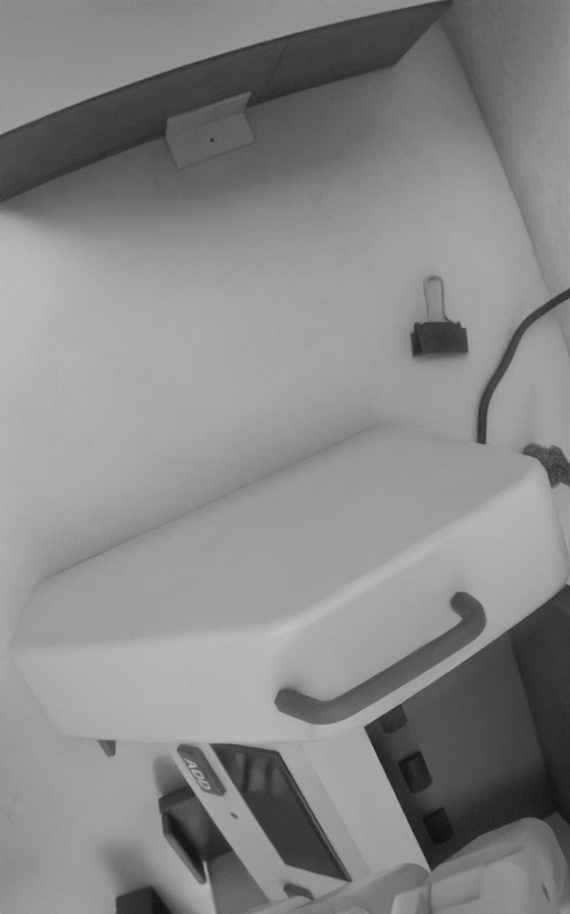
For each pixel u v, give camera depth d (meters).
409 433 0.331
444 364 0.392
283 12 0.231
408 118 0.365
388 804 0.233
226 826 0.288
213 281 0.354
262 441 0.373
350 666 0.197
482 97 0.381
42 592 0.322
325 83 0.348
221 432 0.367
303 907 0.065
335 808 0.228
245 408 0.369
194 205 0.346
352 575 0.202
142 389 0.354
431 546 0.204
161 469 0.363
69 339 0.341
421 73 0.363
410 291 0.381
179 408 0.360
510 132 0.374
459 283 0.387
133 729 0.239
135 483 0.360
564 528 0.431
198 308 0.355
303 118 0.352
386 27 0.286
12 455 0.343
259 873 0.296
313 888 0.273
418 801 0.288
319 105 0.353
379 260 0.374
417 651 0.185
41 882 0.382
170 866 0.402
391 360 0.384
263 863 0.287
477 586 0.211
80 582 0.313
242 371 0.365
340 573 0.207
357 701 0.177
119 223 0.338
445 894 0.051
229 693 0.208
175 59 0.240
